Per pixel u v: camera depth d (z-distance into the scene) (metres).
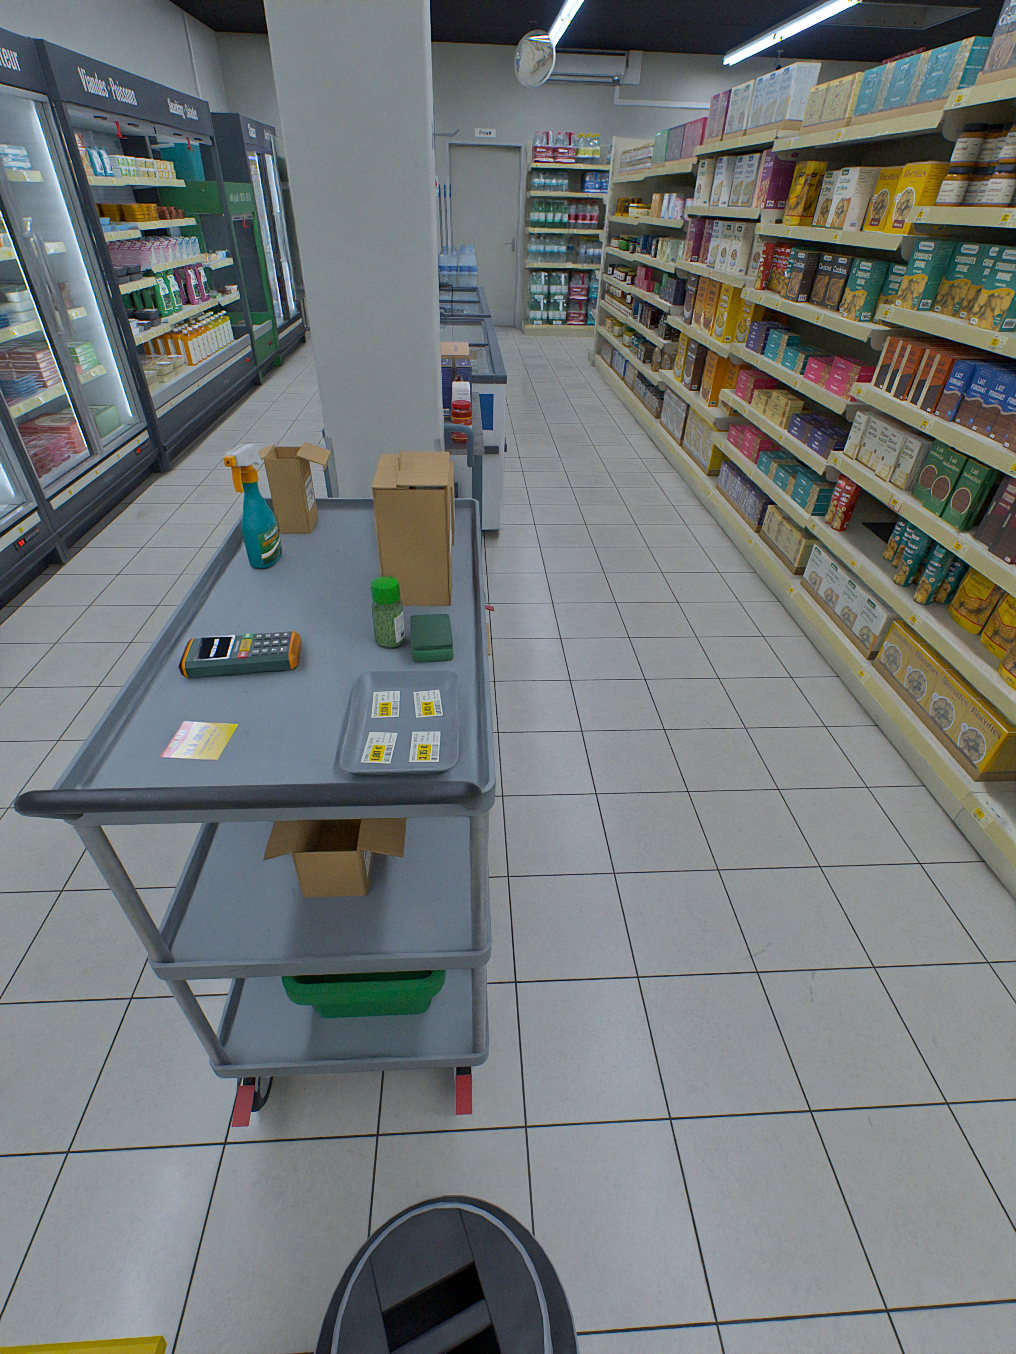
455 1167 1.235
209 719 0.880
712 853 1.849
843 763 2.164
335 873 1.032
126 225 4.286
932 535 2.027
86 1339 1.038
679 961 1.583
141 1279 1.097
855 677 2.457
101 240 3.440
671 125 7.988
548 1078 1.364
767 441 3.285
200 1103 1.310
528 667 2.561
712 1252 1.144
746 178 3.525
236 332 5.843
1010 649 1.795
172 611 2.831
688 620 2.883
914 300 2.143
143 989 1.494
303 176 1.329
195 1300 1.078
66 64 3.148
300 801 0.643
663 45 7.241
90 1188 1.195
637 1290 1.102
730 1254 1.143
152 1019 1.440
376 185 1.345
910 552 2.191
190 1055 1.382
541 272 8.558
